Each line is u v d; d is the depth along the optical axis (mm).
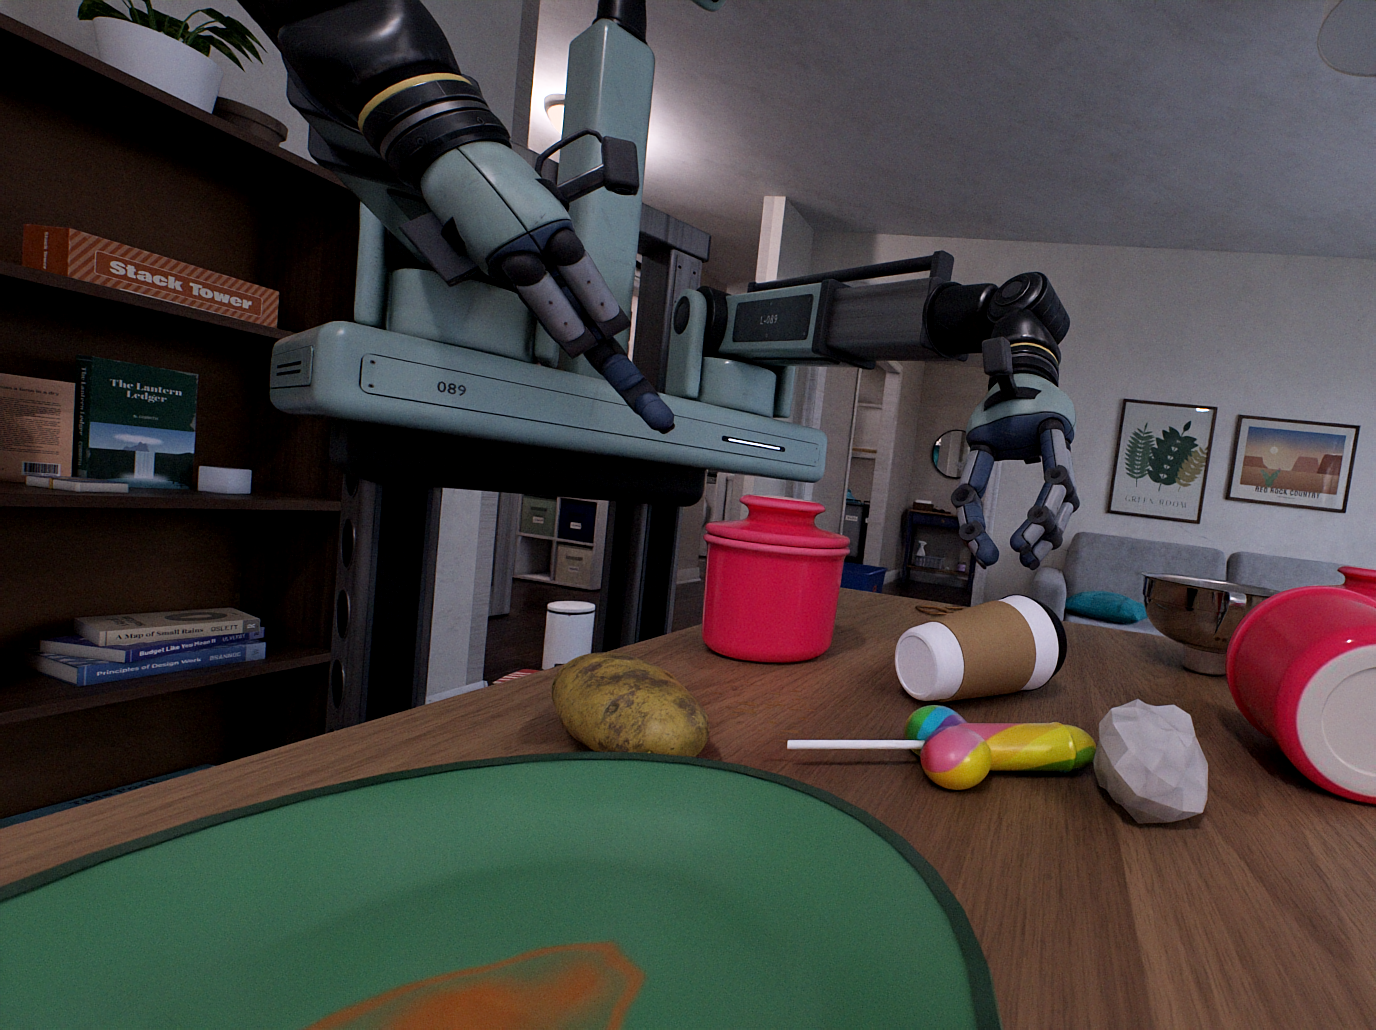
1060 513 458
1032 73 2183
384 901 155
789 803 199
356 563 788
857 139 2722
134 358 1187
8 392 1002
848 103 2479
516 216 312
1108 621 2880
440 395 610
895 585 6386
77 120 1084
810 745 265
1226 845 247
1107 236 3340
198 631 1176
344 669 809
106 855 135
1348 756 299
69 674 1043
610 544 1118
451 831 173
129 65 1021
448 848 171
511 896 162
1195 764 262
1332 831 271
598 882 172
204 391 1289
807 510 427
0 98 1006
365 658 799
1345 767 298
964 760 258
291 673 1377
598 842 185
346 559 818
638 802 196
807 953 154
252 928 139
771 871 177
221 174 1258
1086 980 165
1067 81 2201
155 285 1073
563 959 144
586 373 856
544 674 344
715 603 414
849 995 137
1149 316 3427
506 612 3324
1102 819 256
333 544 1344
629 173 361
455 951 142
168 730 1306
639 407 407
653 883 174
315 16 287
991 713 373
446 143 310
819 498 4408
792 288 786
